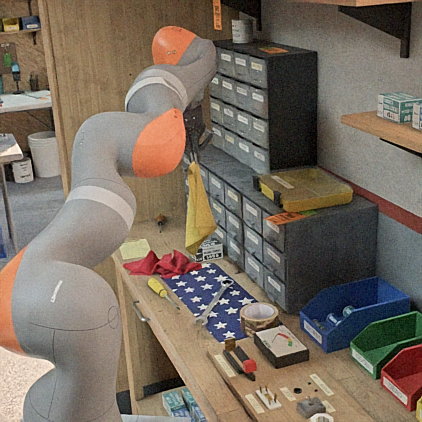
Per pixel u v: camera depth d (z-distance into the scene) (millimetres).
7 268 1200
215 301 1953
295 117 2087
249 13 2356
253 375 1562
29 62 6419
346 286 1822
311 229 1825
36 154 6221
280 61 2010
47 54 2391
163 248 2356
